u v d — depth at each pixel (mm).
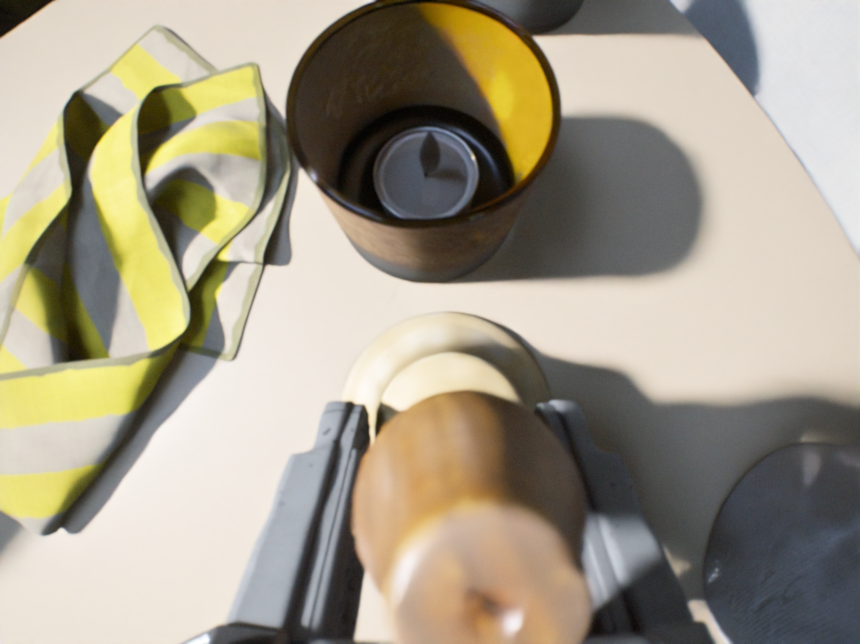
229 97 199
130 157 169
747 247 190
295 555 78
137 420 185
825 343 184
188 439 184
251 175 184
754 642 133
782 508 142
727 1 239
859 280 187
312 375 186
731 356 184
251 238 187
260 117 192
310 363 187
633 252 190
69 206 169
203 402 186
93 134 199
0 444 164
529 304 188
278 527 84
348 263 192
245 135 184
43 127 205
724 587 154
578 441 107
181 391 186
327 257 192
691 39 204
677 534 175
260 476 181
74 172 185
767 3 213
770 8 213
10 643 172
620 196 194
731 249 190
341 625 86
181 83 200
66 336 170
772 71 238
